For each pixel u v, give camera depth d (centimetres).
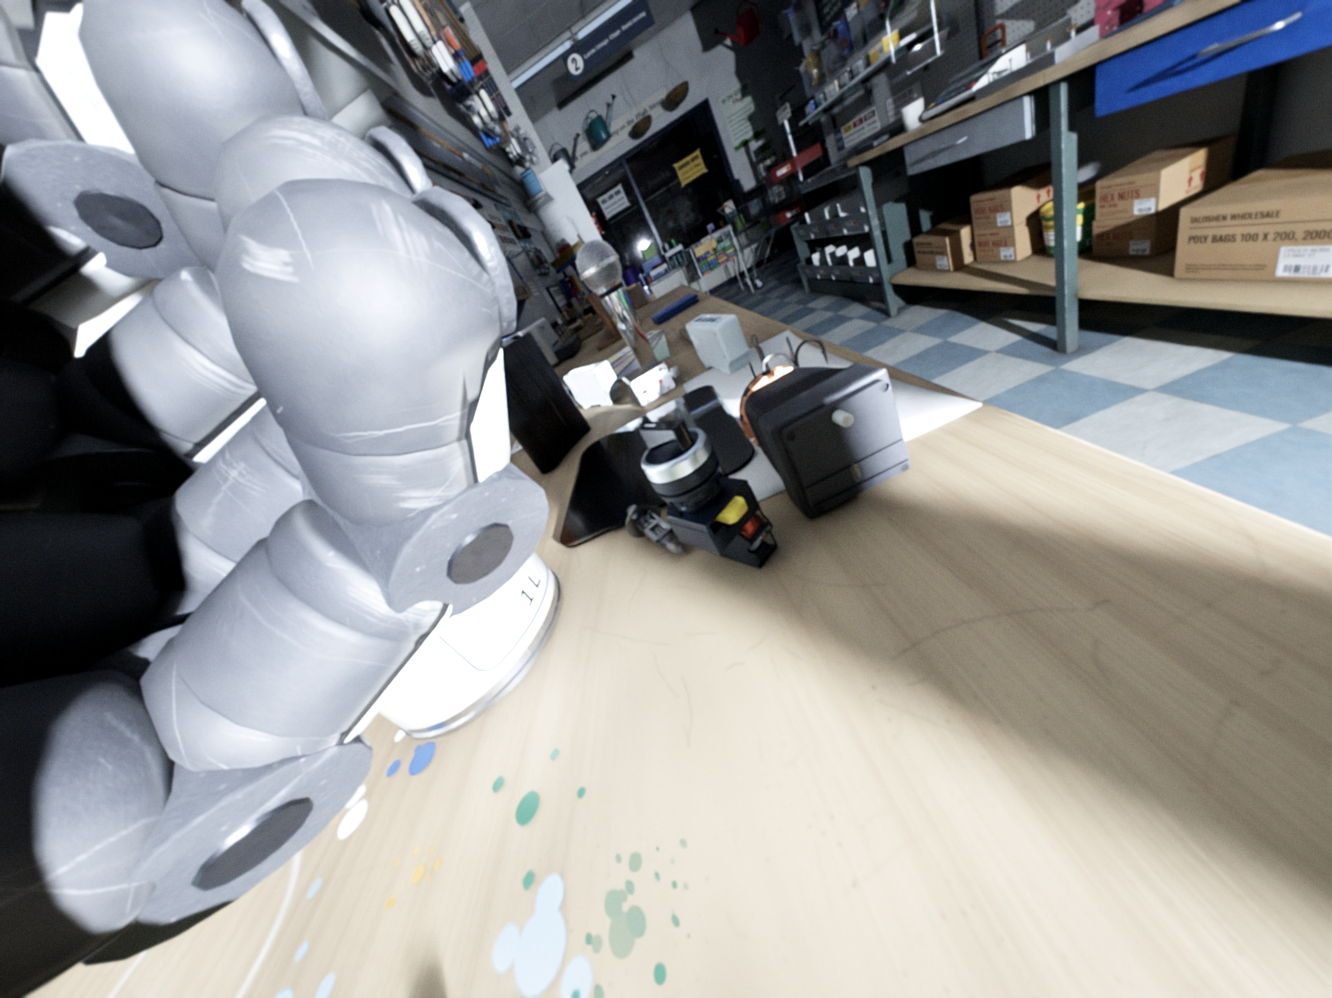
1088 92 125.1
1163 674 9.6
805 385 19.3
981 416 19.2
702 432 16.3
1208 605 10.2
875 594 14.7
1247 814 7.6
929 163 170.8
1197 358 123.4
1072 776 9.0
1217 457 98.6
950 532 15.2
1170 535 11.8
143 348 5.5
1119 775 8.7
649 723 15.0
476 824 15.1
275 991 13.8
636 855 11.8
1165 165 127.4
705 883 10.6
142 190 5.4
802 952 8.9
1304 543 10.3
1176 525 11.9
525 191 383.3
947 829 9.3
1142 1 108.2
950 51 205.3
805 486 18.1
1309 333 112.5
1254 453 95.4
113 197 5.3
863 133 291.6
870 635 13.6
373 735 22.2
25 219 5.2
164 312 5.5
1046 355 157.0
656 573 21.6
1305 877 6.9
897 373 25.8
